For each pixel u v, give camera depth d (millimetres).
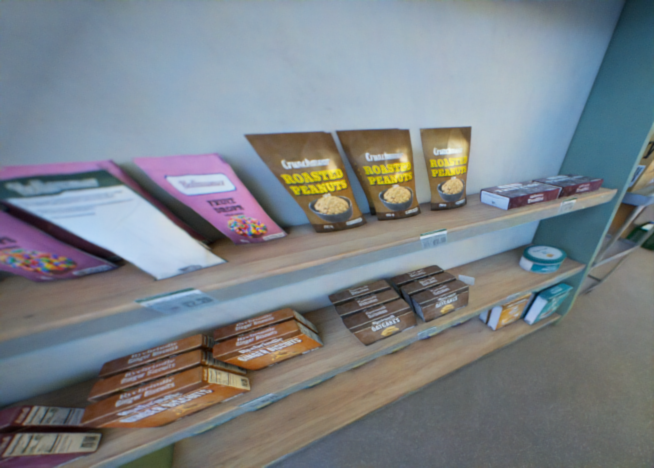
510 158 654
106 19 248
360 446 879
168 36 272
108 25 251
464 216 539
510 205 552
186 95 310
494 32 417
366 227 494
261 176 415
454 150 472
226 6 275
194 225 423
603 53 547
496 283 847
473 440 890
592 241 857
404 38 368
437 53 401
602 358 1177
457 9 371
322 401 890
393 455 854
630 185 827
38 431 401
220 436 797
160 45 274
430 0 350
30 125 273
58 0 230
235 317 620
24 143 280
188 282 338
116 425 403
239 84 324
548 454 851
